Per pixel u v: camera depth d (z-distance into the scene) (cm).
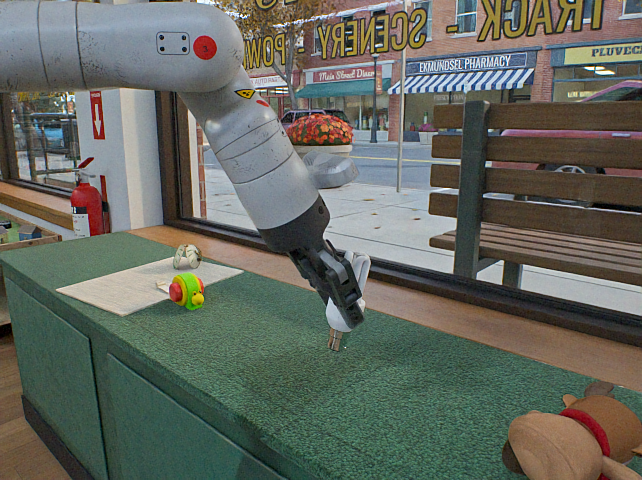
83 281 113.1
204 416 71.0
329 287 50.1
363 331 85.9
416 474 50.1
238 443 65.8
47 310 114.2
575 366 72.6
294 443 55.3
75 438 117.4
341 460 52.4
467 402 63.4
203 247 145.4
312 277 50.2
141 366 83.3
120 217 175.6
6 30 33.3
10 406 159.6
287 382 68.7
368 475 50.0
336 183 46.4
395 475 50.0
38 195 257.3
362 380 69.2
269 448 60.8
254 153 42.3
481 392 65.8
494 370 71.8
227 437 67.2
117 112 163.7
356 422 59.3
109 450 103.1
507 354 76.8
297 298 102.4
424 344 80.6
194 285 96.0
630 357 75.1
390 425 58.6
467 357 76.0
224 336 83.8
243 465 64.8
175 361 74.7
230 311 95.1
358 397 64.8
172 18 35.7
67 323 105.9
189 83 37.6
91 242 151.5
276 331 85.9
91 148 183.2
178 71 36.9
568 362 73.9
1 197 281.0
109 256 135.1
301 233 46.2
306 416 60.5
